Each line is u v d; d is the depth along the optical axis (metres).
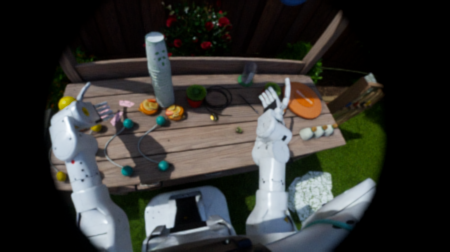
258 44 1.902
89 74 0.675
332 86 2.343
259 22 1.611
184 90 0.768
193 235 0.265
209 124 0.702
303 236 0.102
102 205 0.319
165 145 0.621
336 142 0.797
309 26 1.733
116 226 0.304
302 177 1.518
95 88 0.677
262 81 0.896
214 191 0.965
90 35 1.305
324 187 1.506
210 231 0.277
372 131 2.068
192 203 0.761
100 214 0.310
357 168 1.704
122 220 0.340
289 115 0.816
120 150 0.577
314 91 0.953
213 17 1.103
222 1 1.352
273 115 0.530
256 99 0.823
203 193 0.948
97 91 0.672
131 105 0.673
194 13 1.020
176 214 0.615
